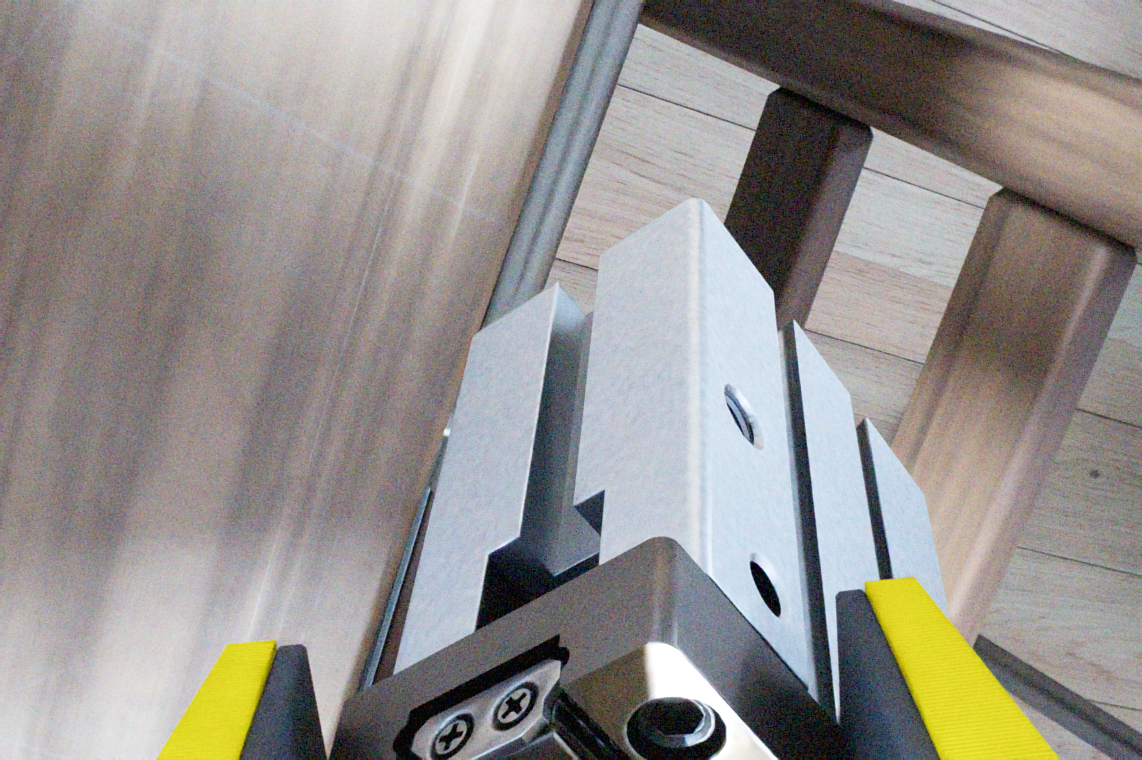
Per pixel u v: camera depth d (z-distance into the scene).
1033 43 1.076
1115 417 1.217
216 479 0.237
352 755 0.094
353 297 0.232
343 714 0.099
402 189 0.228
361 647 0.257
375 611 0.256
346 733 0.097
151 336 0.226
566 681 0.085
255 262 0.226
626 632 0.085
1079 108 0.310
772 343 0.132
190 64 0.213
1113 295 0.316
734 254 0.136
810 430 0.128
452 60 0.222
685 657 0.083
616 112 1.018
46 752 0.248
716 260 0.130
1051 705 0.940
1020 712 0.079
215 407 0.233
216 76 0.215
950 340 0.350
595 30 0.298
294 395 0.236
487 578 0.109
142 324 0.225
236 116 0.218
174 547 0.240
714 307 0.122
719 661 0.087
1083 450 1.221
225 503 0.239
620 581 0.089
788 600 0.102
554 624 0.090
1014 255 0.335
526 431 0.122
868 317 1.125
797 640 0.099
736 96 1.035
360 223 0.228
